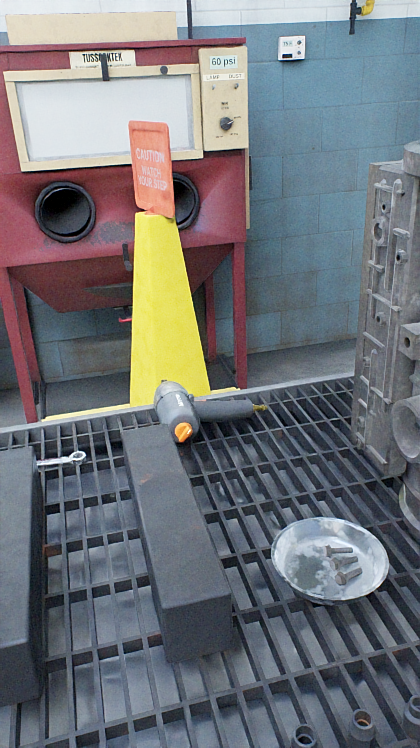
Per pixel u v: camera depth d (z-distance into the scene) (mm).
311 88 2885
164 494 837
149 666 697
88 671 837
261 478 1010
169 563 717
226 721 764
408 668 819
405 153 697
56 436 1209
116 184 2245
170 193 1707
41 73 2021
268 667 829
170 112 2183
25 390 2506
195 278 2612
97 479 1030
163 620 668
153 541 753
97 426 1222
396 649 704
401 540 877
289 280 3277
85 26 2161
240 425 1307
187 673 827
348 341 3493
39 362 3123
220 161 2303
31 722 776
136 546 1055
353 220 3221
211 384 3082
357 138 3041
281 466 1059
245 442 1141
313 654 844
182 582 689
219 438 1130
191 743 616
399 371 797
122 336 3175
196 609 671
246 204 2439
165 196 1745
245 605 927
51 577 999
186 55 2124
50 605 806
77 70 2043
